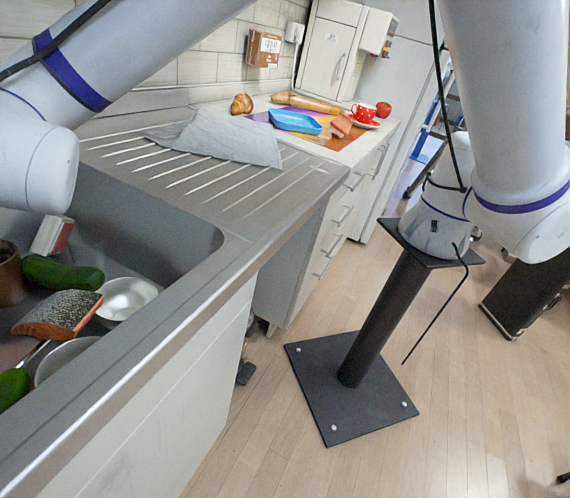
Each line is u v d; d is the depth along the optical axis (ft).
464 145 2.380
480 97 1.454
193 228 1.780
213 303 1.292
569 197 1.867
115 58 1.262
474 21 1.203
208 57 3.400
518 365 5.415
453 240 2.693
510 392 4.900
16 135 0.995
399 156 6.054
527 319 5.527
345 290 5.955
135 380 0.982
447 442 4.013
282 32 4.514
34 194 1.048
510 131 1.527
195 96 3.423
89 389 0.893
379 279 6.486
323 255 4.611
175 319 1.149
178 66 3.085
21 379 1.377
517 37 1.201
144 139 2.400
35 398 0.854
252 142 2.869
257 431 3.596
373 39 4.604
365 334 3.740
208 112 3.268
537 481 3.877
